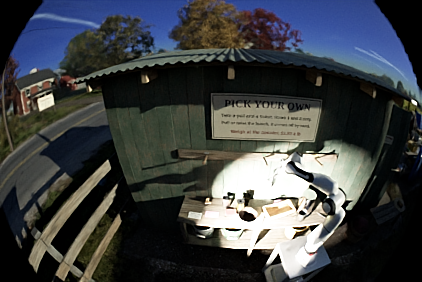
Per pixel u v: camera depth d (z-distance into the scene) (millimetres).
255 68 1122
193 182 1679
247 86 1192
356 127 1160
